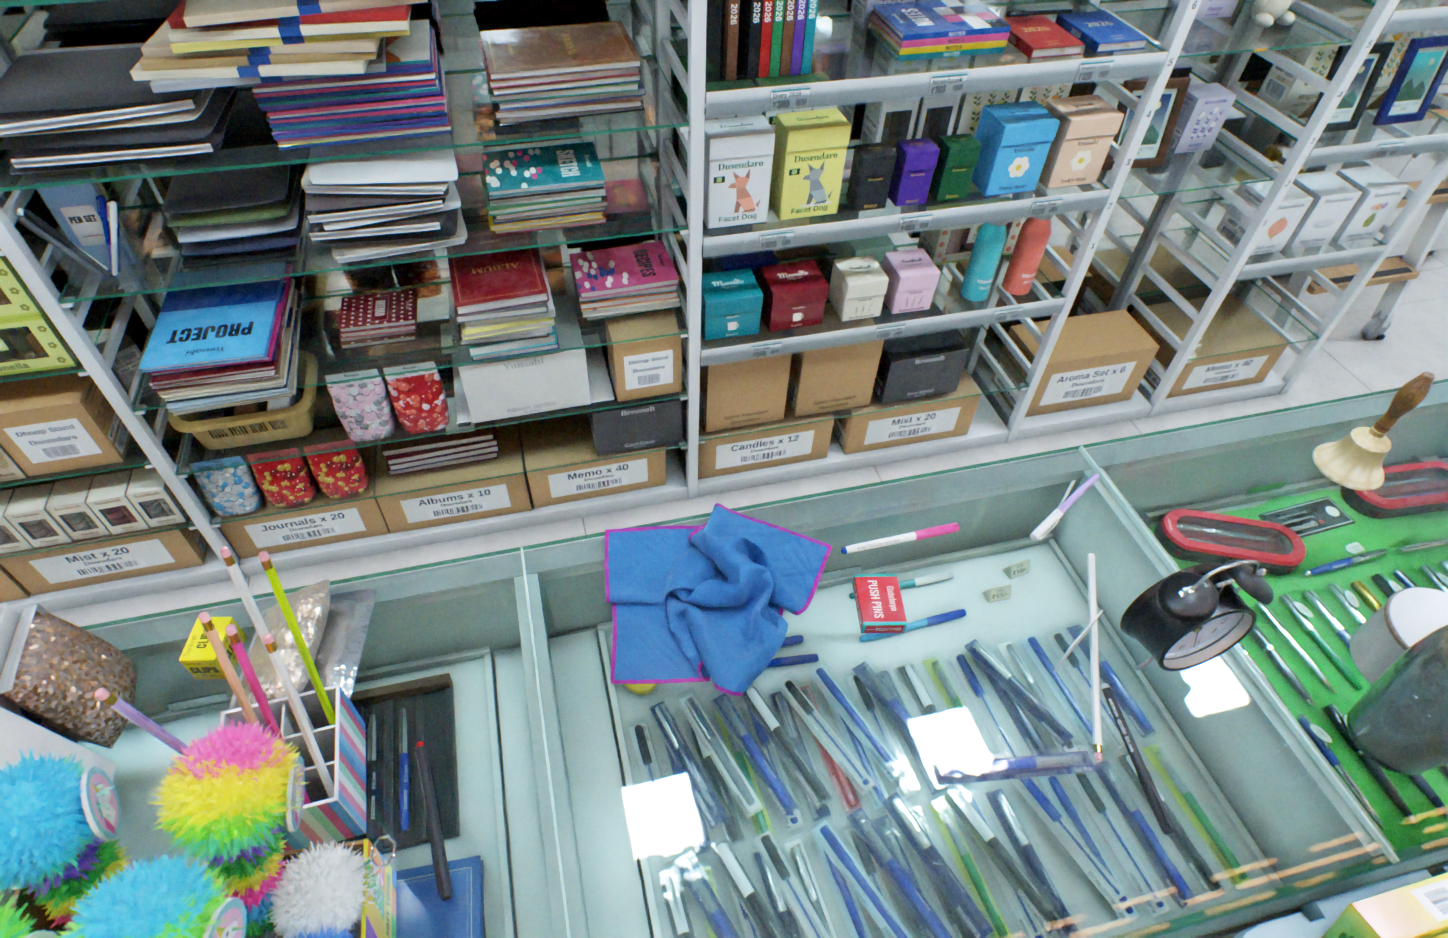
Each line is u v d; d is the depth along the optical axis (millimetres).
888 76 1441
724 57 1394
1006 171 1684
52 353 1450
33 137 1230
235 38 1170
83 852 536
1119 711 824
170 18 1157
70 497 1711
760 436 2083
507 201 1496
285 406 1730
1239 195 2029
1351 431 1046
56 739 723
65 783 521
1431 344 2662
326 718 781
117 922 456
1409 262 2505
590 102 1402
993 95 1746
